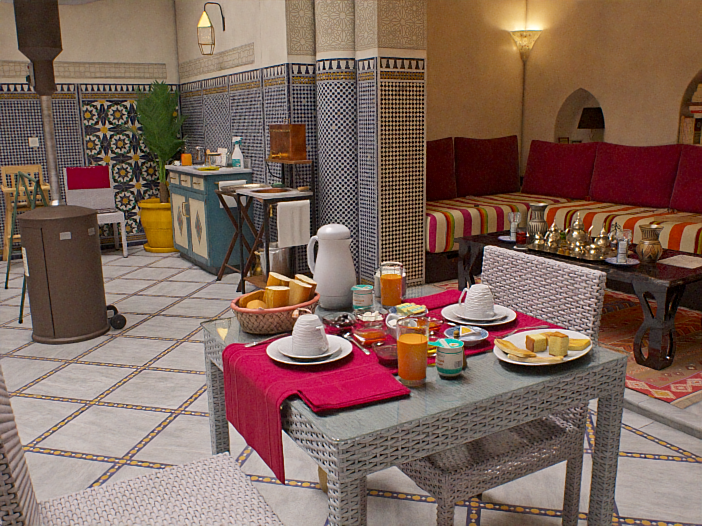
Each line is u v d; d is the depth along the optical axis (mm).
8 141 6095
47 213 3717
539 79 5972
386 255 4652
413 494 2234
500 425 1313
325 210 4836
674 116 4888
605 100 5394
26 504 1090
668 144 4962
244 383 1447
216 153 5570
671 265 3363
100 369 3425
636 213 4700
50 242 3697
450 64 5641
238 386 1487
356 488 1152
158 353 3656
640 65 5074
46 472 2401
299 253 5007
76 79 6315
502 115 6073
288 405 1285
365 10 4358
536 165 5875
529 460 1669
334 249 1846
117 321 4054
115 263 6061
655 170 4905
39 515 1378
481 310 1704
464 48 5691
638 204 5017
